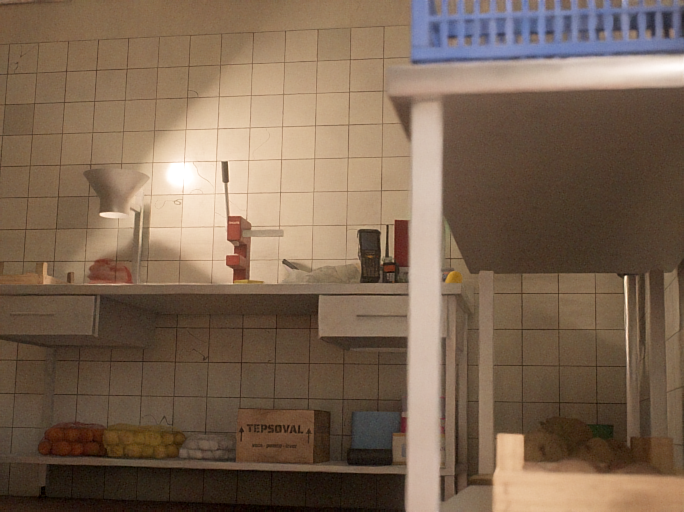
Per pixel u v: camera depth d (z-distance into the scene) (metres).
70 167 4.999
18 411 4.854
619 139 1.629
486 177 1.890
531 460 1.990
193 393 4.722
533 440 2.007
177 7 5.038
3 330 4.168
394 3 4.850
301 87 4.858
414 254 1.424
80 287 4.142
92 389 4.808
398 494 4.496
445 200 2.085
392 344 4.326
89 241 4.923
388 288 3.928
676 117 1.510
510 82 1.407
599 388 4.420
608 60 1.388
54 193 4.992
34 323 4.150
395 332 3.896
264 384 4.672
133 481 4.707
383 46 4.820
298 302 4.247
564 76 1.395
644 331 3.880
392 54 4.807
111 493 4.716
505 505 1.418
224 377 4.709
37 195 5.006
